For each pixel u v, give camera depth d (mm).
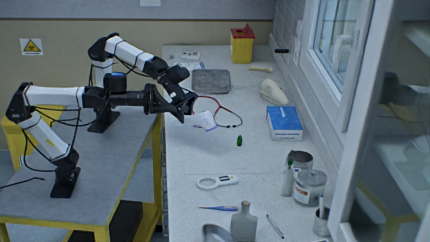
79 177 2158
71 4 3109
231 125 2503
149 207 3018
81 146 2348
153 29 3237
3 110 3476
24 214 1957
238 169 2206
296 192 2005
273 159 2277
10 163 3696
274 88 2673
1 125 3208
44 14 3131
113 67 3362
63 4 3105
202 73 2957
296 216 1969
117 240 2643
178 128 2463
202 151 2309
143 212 2980
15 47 3234
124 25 3208
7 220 1979
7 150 3652
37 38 3212
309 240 1863
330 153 2189
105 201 2037
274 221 1941
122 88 1855
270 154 2309
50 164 2226
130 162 2259
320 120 2335
